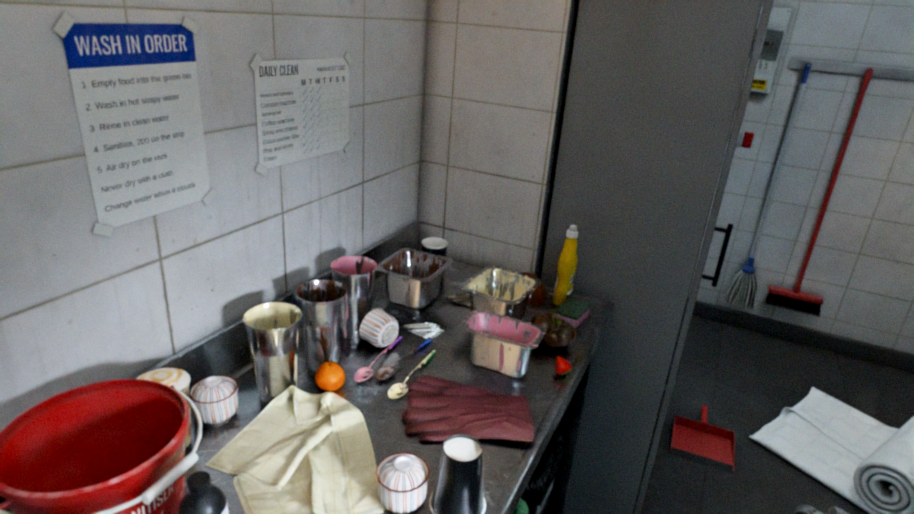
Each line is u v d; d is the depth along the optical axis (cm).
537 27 146.9
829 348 322.1
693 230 147.9
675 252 151.8
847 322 314.9
